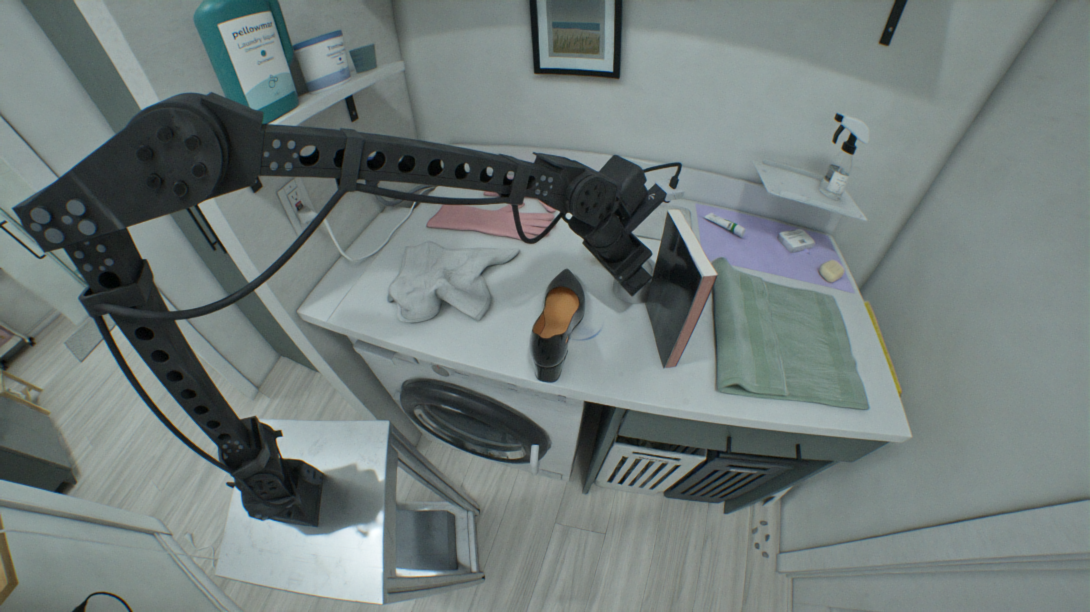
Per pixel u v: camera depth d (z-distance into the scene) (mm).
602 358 573
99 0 195
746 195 814
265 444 325
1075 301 242
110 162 105
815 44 493
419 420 1010
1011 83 325
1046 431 254
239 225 502
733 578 880
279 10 371
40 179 496
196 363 237
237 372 1376
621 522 1101
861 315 577
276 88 403
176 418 1365
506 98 851
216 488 1128
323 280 747
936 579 372
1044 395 268
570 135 884
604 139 863
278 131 184
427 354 599
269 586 331
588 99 794
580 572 983
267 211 561
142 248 853
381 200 843
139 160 114
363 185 243
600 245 499
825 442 484
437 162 309
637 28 624
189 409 230
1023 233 327
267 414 1430
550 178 366
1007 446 307
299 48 447
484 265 700
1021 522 248
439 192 969
